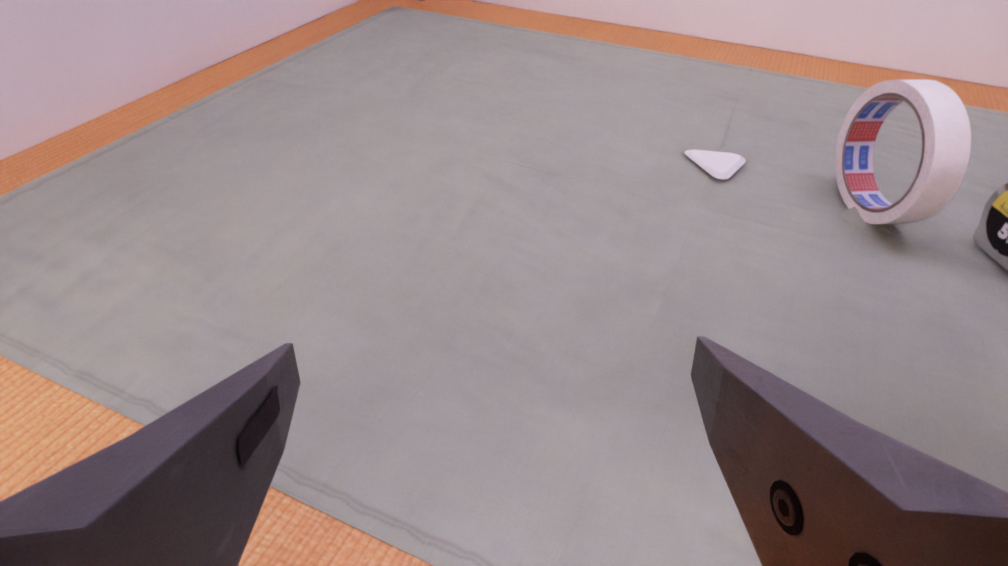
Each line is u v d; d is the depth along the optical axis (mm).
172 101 575
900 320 367
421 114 565
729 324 361
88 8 512
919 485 76
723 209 455
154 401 308
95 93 538
